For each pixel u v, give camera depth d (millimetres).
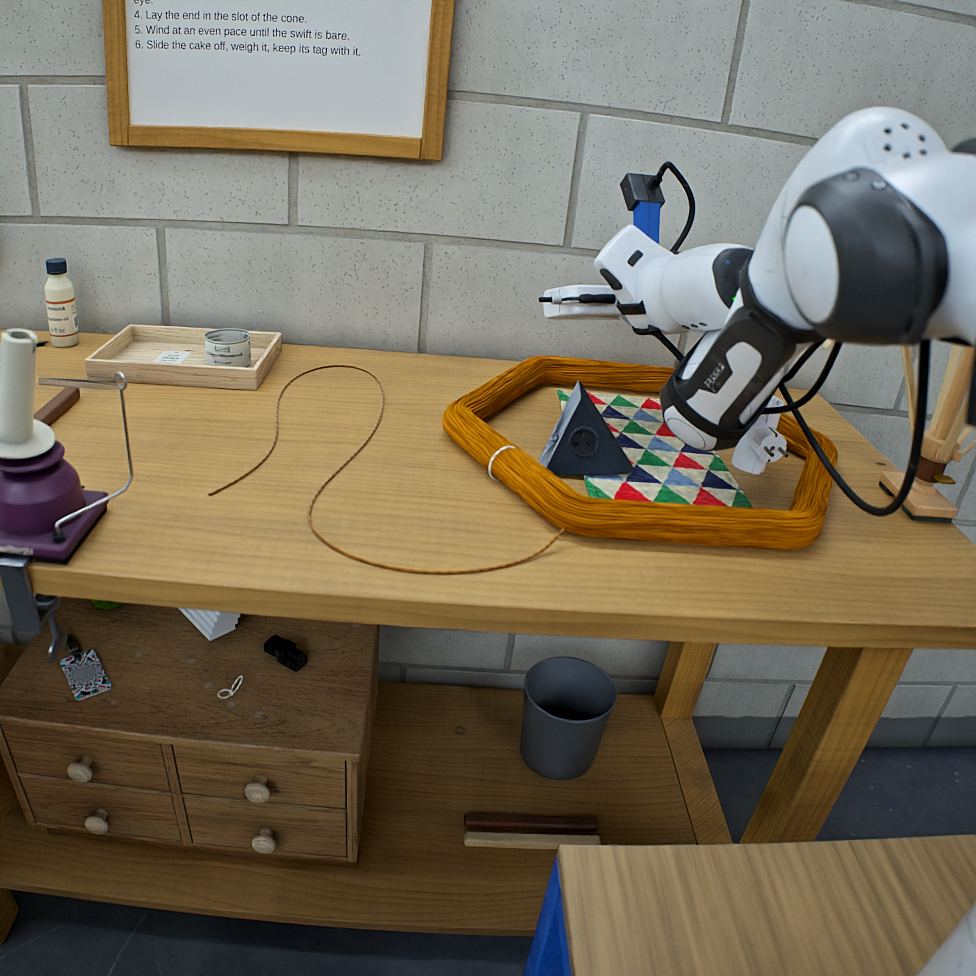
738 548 745
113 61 942
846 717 821
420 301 1136
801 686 1519
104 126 1003
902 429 1241
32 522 614
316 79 973
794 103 998
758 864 632
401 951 1151
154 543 663
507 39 963
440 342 1168
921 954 556
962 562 755
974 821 1444
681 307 758
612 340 1168
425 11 934
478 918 1038
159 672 1009
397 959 1138
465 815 1182
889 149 447
